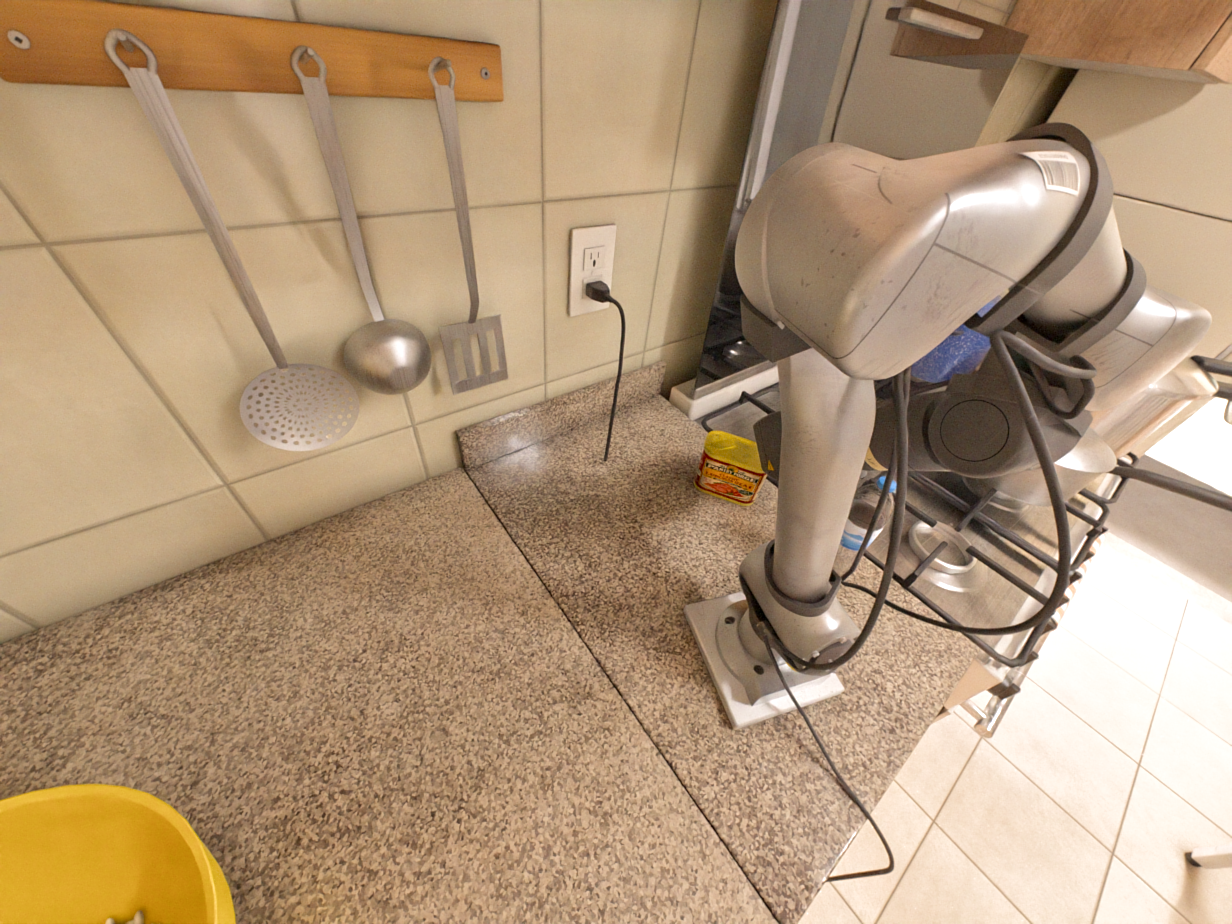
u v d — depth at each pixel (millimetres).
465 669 469
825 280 146
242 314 403
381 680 453
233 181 349
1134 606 1736
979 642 565
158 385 397
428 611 509
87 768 380
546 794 400
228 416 446
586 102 474
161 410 409
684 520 646
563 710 450
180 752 394
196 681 435
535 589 543
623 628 519
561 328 638
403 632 489
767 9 536
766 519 664
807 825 404
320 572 530
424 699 444
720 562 600
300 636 475
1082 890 1096
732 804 409
